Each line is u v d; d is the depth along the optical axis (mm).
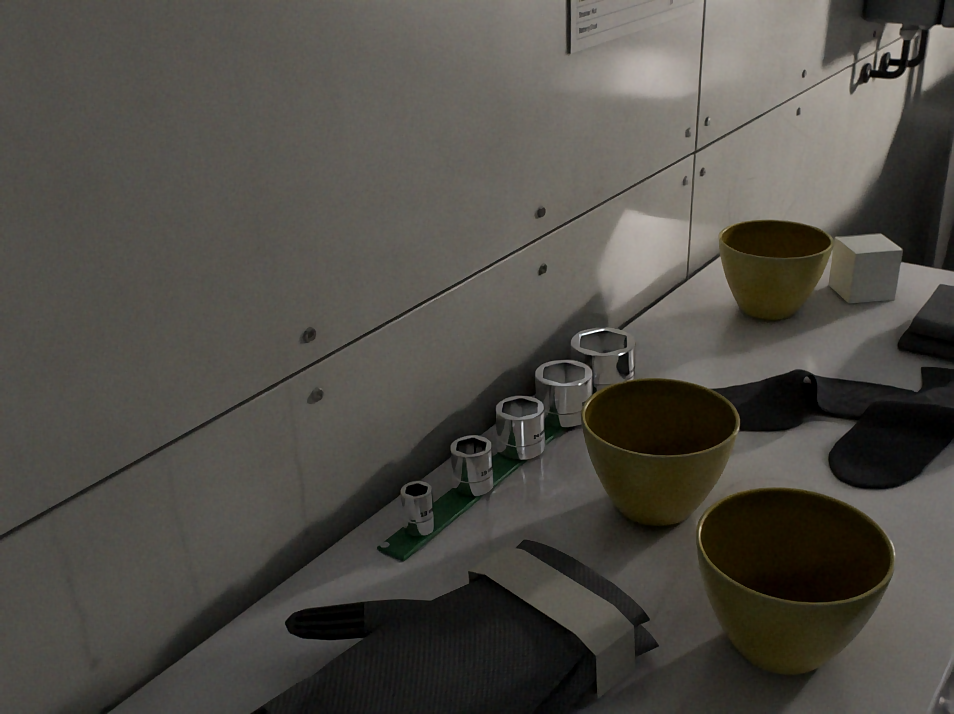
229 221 544
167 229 513
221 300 554
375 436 697
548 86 758
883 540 538
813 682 545
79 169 465
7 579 490
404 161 647
